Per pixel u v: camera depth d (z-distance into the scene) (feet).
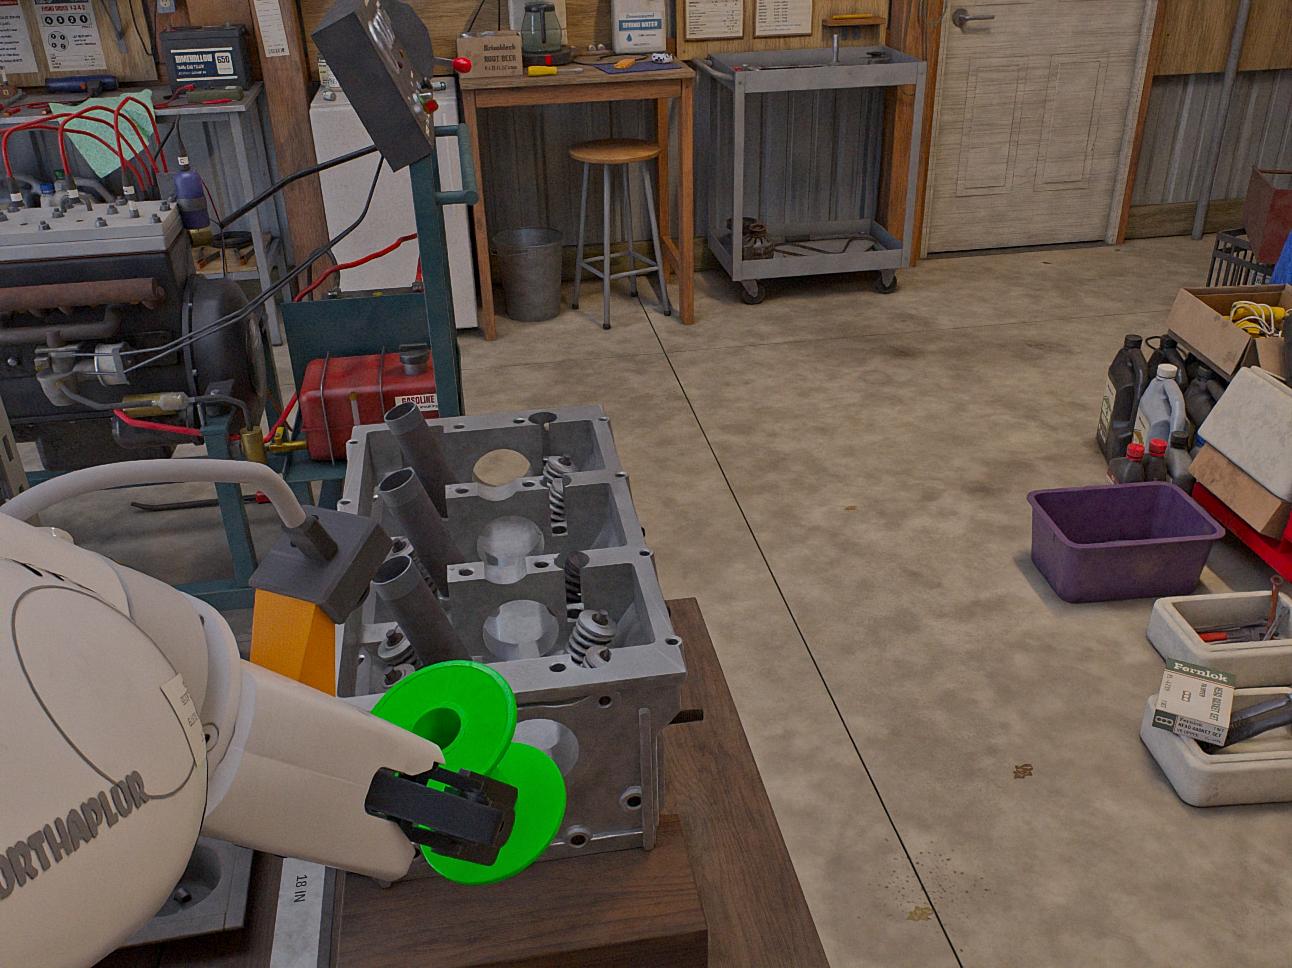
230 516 7.570
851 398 11.939
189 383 7.586
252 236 12.990
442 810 1.225
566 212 15.180
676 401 11.973
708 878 2.732
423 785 1.222
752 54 14.383
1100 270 15.416
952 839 6.548
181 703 0.691
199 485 10.565
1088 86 15.368
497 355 13.219
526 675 2.037
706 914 2.638
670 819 2.279
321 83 13.347
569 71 12.725
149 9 13.154
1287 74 15.943
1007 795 6.845
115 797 0.591
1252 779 6.624
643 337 13.617
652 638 2.173
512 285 13.957
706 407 11.824
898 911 6.109
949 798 6.834
